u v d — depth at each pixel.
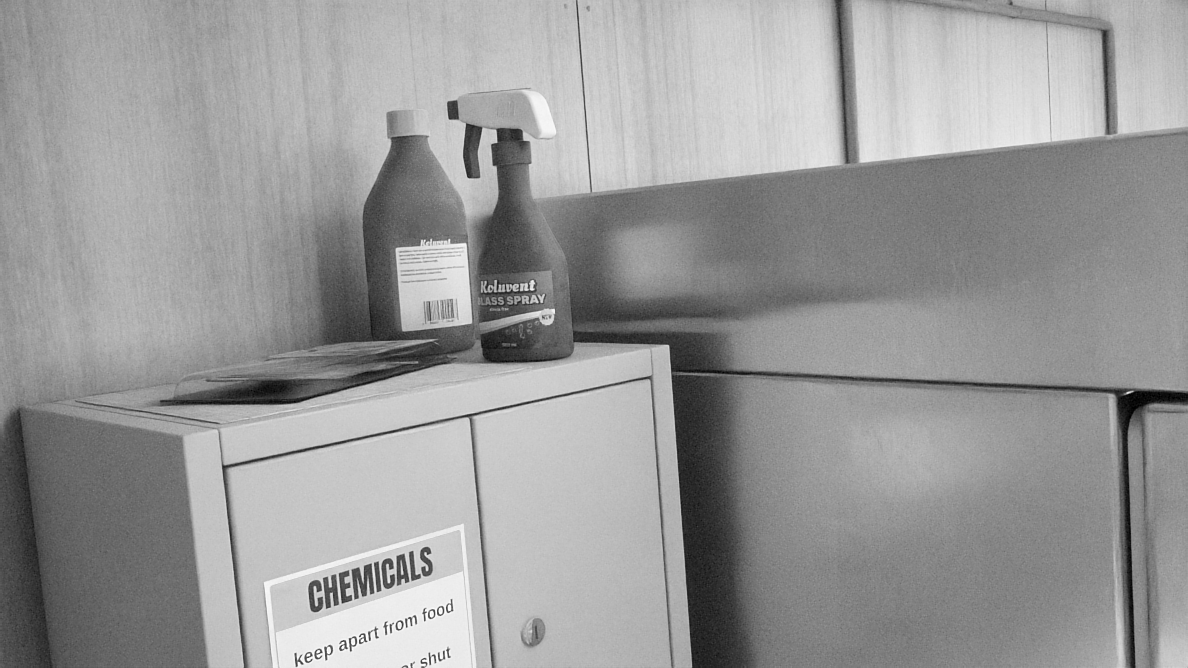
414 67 1.174
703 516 1.052
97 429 0.795
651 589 0.986
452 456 0.837
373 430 0.790
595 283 1.118
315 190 1.097
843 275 0.913
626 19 1.387
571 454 0.919
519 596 0.883
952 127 1.928
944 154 0.840
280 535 0.742
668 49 1.439
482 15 1.234
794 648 0.994
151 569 0.755
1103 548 0.789
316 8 1.096
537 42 1.289
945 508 0.872
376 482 0.792
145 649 0.780
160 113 0.992
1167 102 2.587
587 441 0.931
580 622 0.928
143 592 0.770
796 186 0.935
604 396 0.944
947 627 0.883
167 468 0.717
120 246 0.970
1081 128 2.277
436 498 0.828
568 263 1.142
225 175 1.034
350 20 1.122
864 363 0.909
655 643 0.991
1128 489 0.787
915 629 0.904
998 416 0.832
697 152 1.480
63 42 0.936
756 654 1.026
